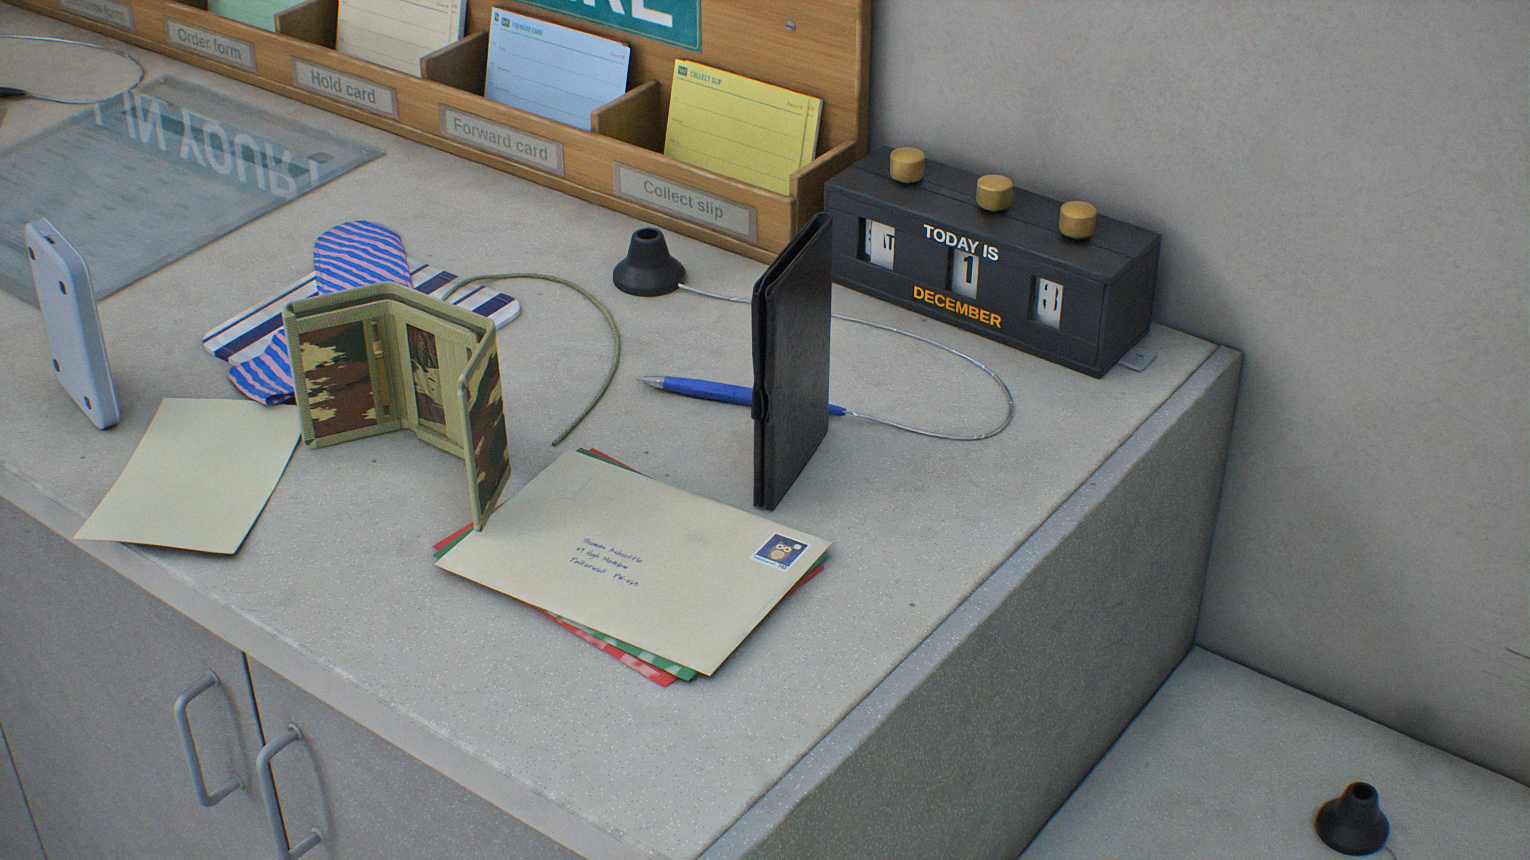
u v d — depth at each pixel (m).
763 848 0.899
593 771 0.933
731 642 1.003
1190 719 1.337
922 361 1.251
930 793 1.057
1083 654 1.195
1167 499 1.229
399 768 1.109
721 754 0.944
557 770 0.934
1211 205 1.229
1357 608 1.303
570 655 1.007
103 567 1.245
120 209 1.447
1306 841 1.233
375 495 1.128
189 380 1.236
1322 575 1.310
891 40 1.328
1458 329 1.155
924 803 1.055
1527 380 1.139
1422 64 1.087
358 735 1.122
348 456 1.162
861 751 0.955
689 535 1.081
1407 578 1.265
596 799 0.917
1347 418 1.238
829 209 1.307
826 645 1.013
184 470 1.149
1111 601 1.205
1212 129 1.201
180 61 1.698
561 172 1.447
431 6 1.558
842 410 1.189
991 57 1.282
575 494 1.114
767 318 1.036
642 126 1.456
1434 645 1.275
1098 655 1.222
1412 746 1.307
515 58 1.515
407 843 1.150
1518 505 1.183
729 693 0.982
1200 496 1.290
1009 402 1.206
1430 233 1.137
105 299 1.329
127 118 1.593
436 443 1.163
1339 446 1.252
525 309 1.310
